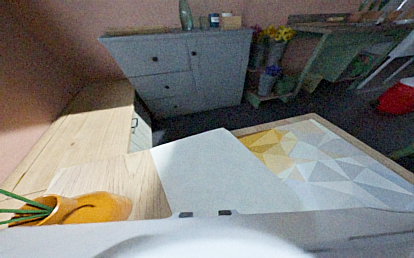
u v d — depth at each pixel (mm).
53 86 934
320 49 1187
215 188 257
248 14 1207
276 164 294
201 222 60
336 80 1678
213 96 1403
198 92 1294
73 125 805
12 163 592
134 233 51
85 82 1277
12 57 748
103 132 755
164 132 1322
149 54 909
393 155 581
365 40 1277
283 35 1212
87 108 943
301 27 1240
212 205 234
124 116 866
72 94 1077
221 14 1150
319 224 55
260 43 1389
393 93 1401
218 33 917
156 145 1197
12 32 798
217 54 1051
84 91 1142
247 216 67
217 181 267
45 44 991
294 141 344
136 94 1220
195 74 1129
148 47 874
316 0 1274
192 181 268
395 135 1246
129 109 926
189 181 268
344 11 1441
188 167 291
